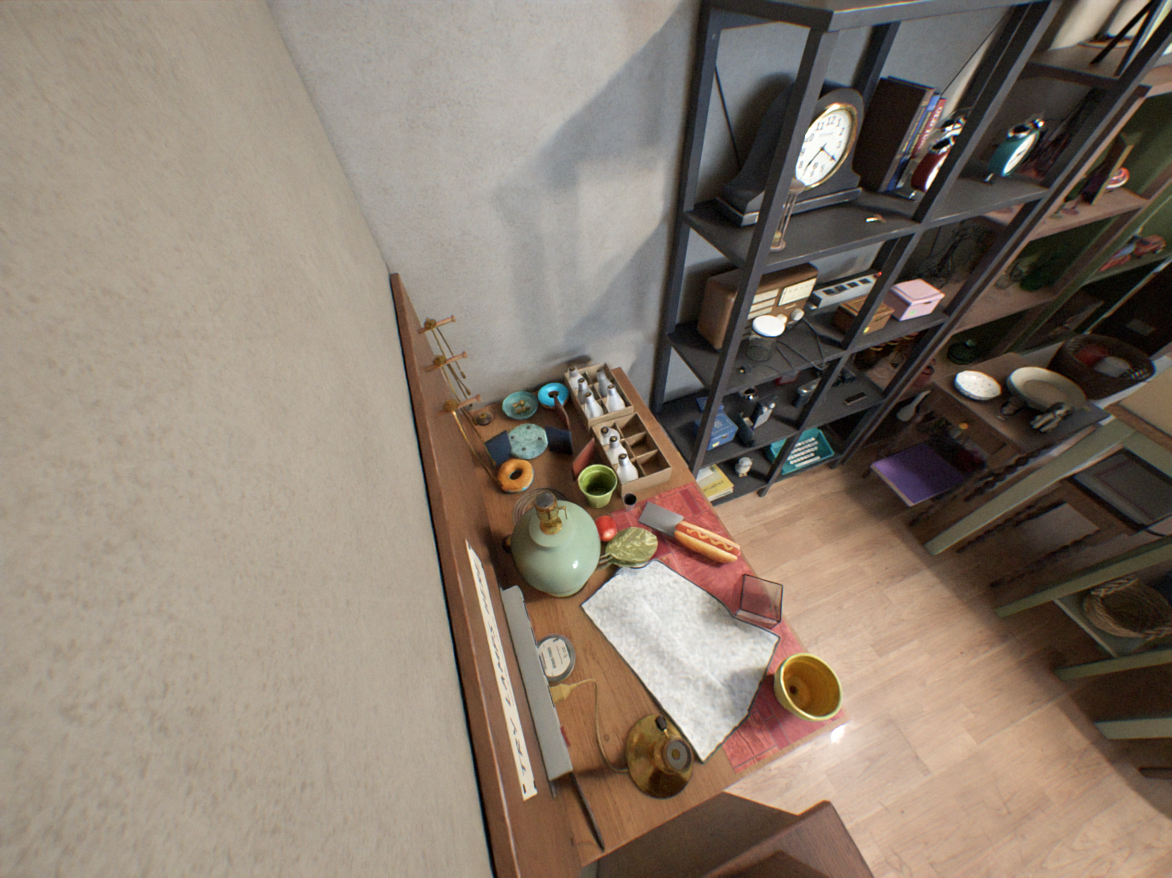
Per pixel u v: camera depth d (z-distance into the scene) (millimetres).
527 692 666
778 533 1830
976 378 1483
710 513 1014
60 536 109
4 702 88
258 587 175
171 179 212
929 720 1400
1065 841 1212
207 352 194
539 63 745
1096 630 1330
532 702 657
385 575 317
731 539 974
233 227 261
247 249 270
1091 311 1758
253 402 218
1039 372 1458
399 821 222
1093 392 1490
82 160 158
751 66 876
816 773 1327
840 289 1367
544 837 454
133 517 130
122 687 111
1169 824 1225
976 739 1364
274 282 295
